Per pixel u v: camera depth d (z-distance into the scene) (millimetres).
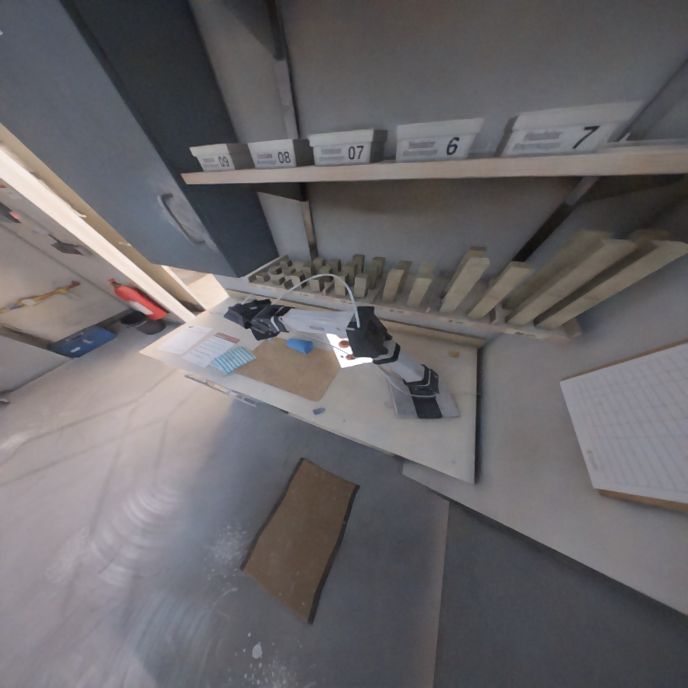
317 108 372
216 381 713
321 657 734
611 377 285
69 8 239
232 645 762
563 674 411
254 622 797
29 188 1040
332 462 1194
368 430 561
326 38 303
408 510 1019
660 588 188
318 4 282
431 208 443
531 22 242
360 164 276
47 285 1841
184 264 661
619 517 233
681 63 232
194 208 437
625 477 228
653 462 212
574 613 432
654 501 201
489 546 698
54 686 720
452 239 483
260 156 321
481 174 224
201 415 1458
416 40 279
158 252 654
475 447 549
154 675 725
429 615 788
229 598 844
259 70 357
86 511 1083
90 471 1226
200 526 1015
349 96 345
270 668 724
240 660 738
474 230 450
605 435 263
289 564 901
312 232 595
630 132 275
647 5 214
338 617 795
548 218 384
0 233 1549
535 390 432
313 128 398
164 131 349
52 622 822
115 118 327
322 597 833
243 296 1098
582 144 201
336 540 949
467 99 305
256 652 748
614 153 186
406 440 537
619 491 228
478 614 634
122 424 1438
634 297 318
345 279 464
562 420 346
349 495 1070
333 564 898
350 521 1000
